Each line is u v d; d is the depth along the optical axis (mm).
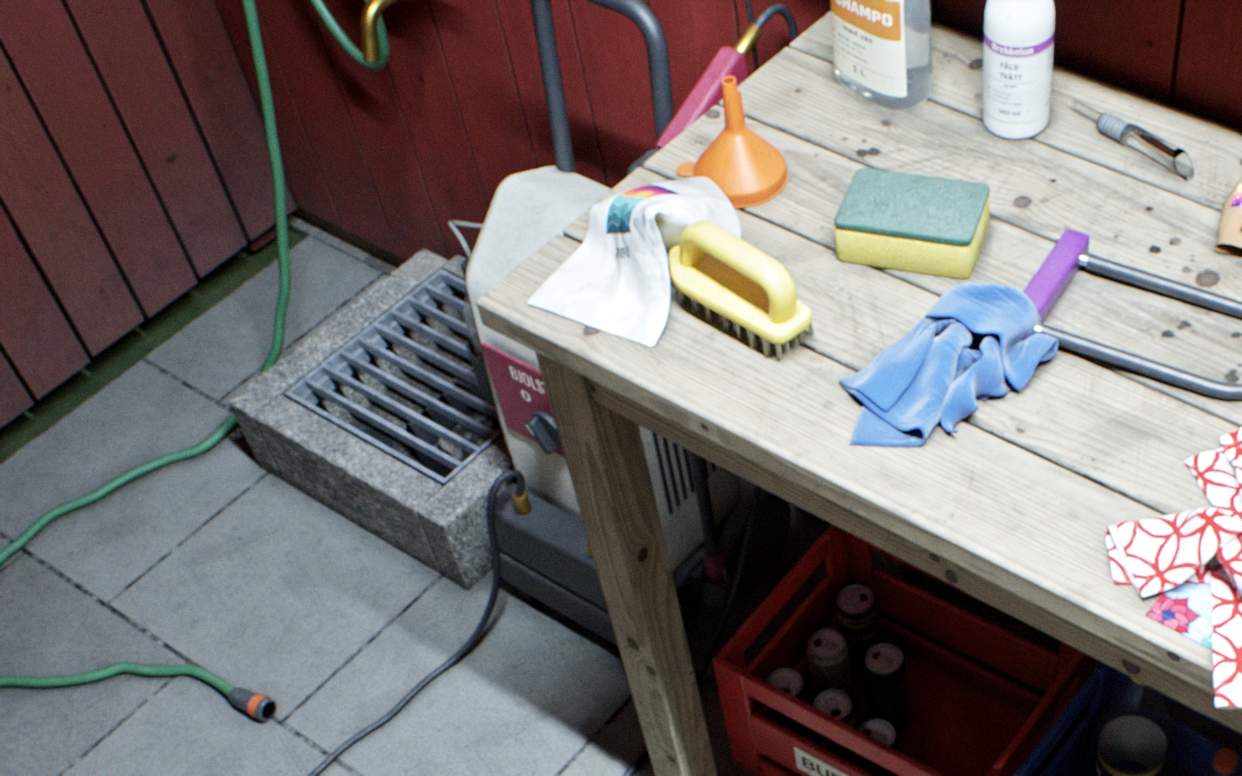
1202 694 1294
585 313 1460
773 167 1541
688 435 1493
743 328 1435
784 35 1878
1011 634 2146
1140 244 1485
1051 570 1265
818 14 1822
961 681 2283
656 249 1428
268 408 2476
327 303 2838
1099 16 1599
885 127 1605
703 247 1396
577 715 2296
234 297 2860
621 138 2199
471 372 2505
